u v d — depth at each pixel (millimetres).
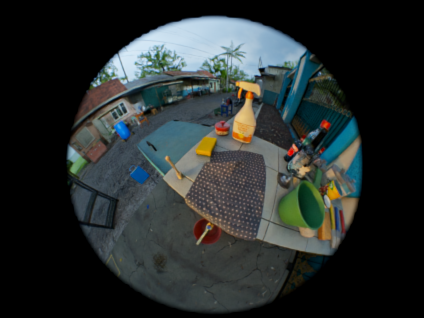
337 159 205
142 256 401
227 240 654
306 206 141
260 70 2478
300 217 94
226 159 312
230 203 213
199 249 590
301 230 118
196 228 623
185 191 238
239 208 202
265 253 492
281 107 2720
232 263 475
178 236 668
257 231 157
